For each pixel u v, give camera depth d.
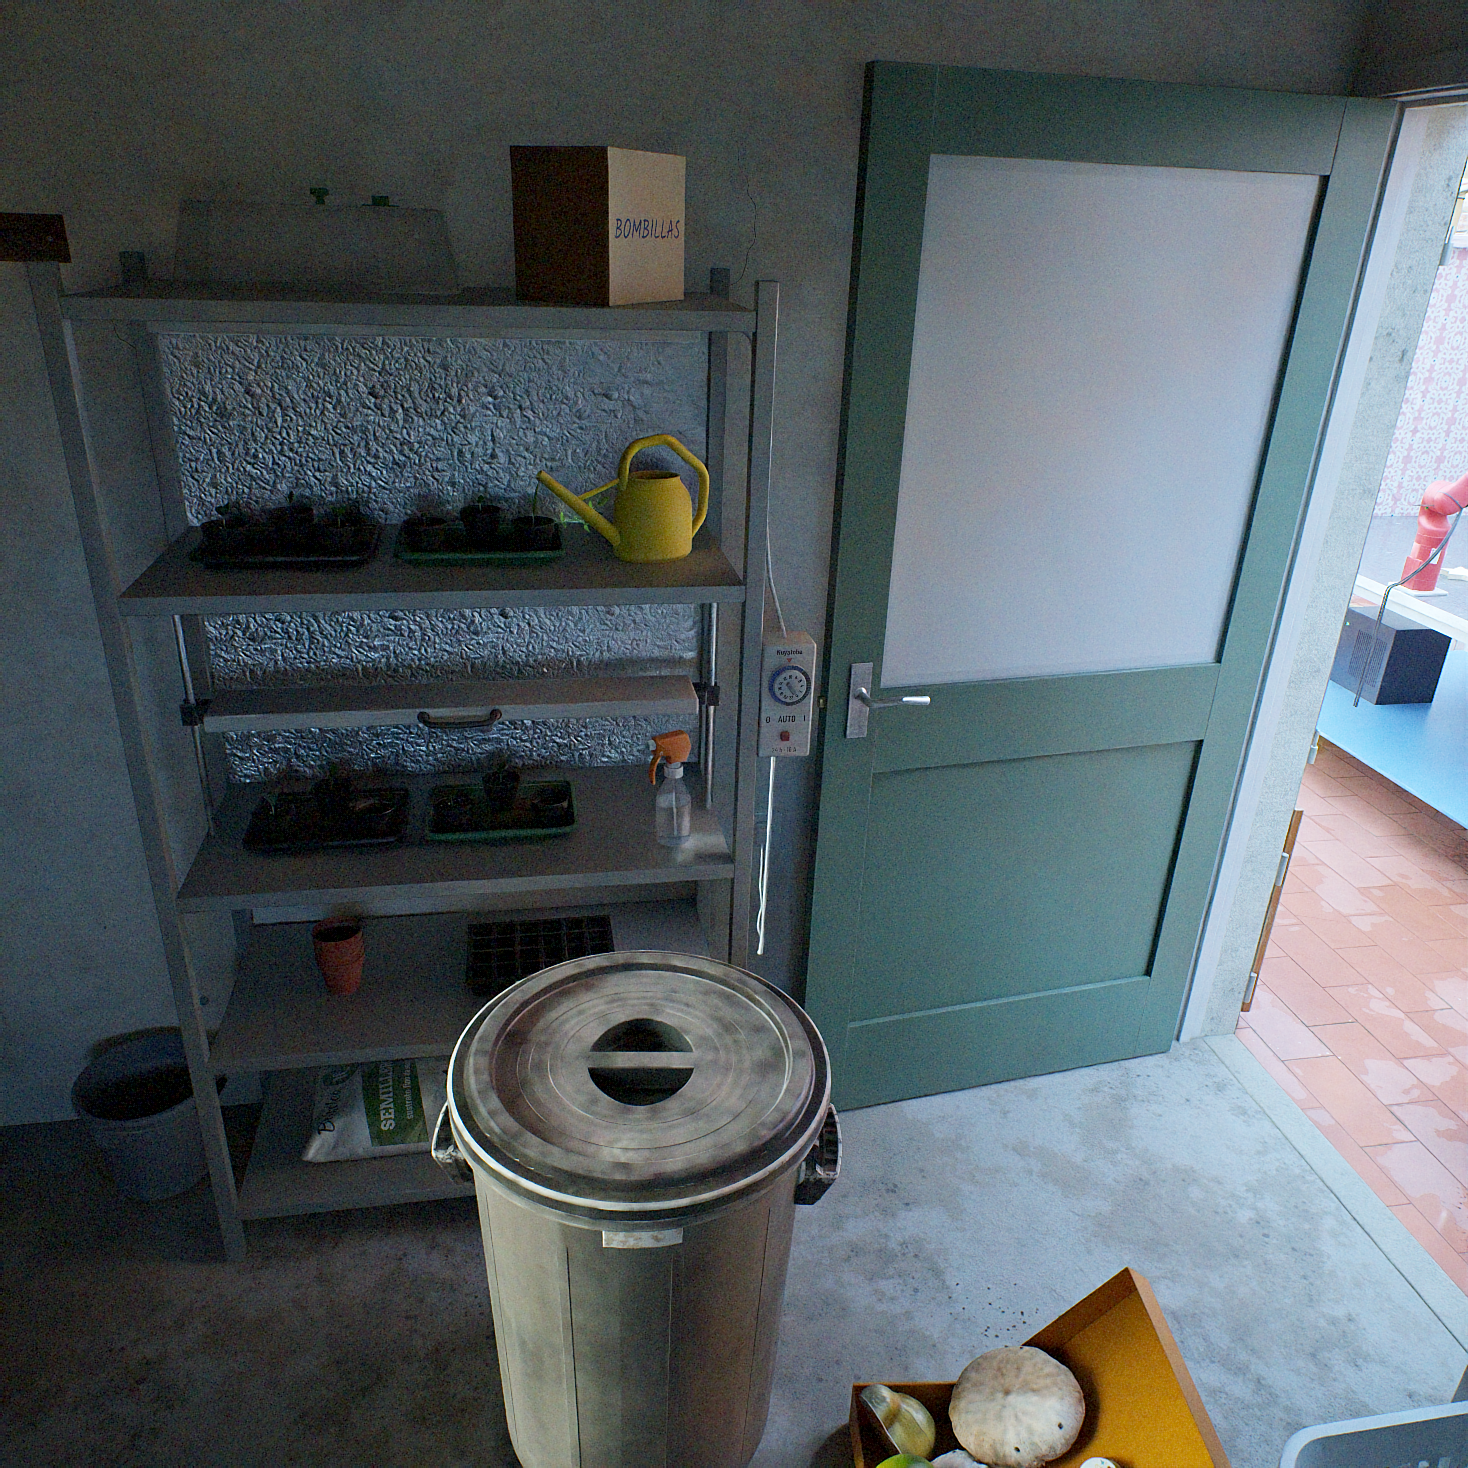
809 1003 2.419
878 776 2.250
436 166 1.862
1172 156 1.894
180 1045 2.389
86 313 1.478
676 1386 1.584
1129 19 1.951
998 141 1.806
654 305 1.660
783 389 2.105
